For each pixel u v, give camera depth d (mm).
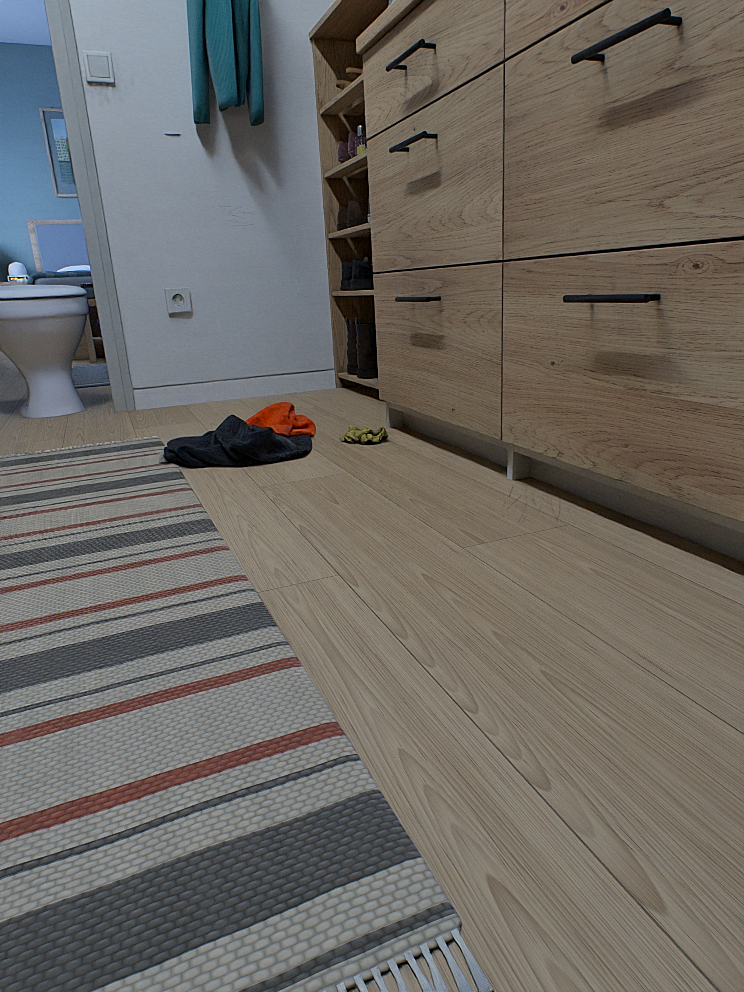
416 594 830
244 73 2054
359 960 379
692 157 772
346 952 383
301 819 481
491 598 809
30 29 5227
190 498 1254
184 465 1522
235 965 379
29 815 498
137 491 1318
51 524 1149
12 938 402
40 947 396
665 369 860
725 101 723
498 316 1193
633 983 363
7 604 851
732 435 783
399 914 404
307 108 2265
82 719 609
